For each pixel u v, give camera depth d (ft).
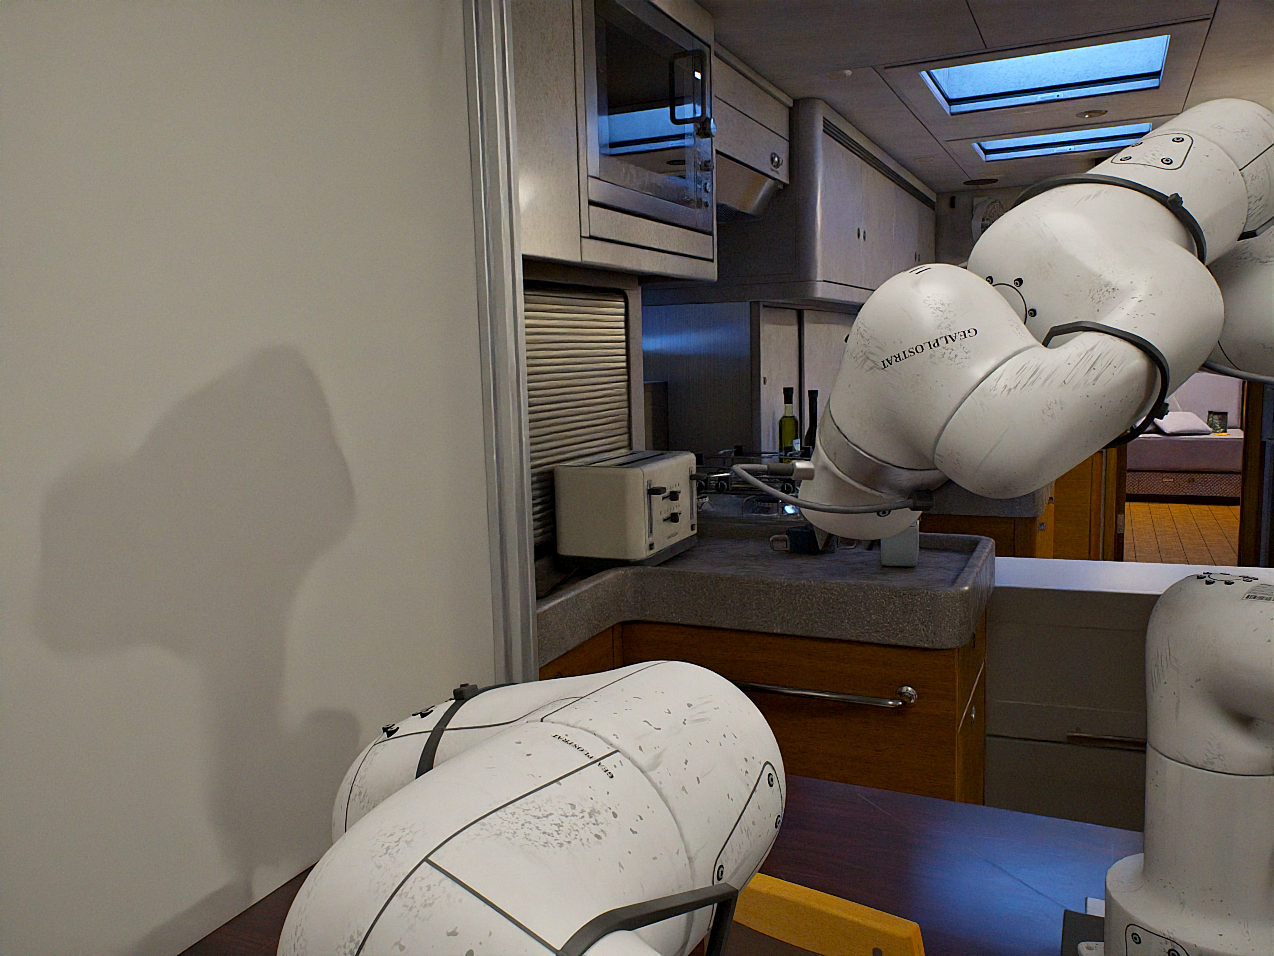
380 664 3.445
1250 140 1.785
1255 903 2.006
